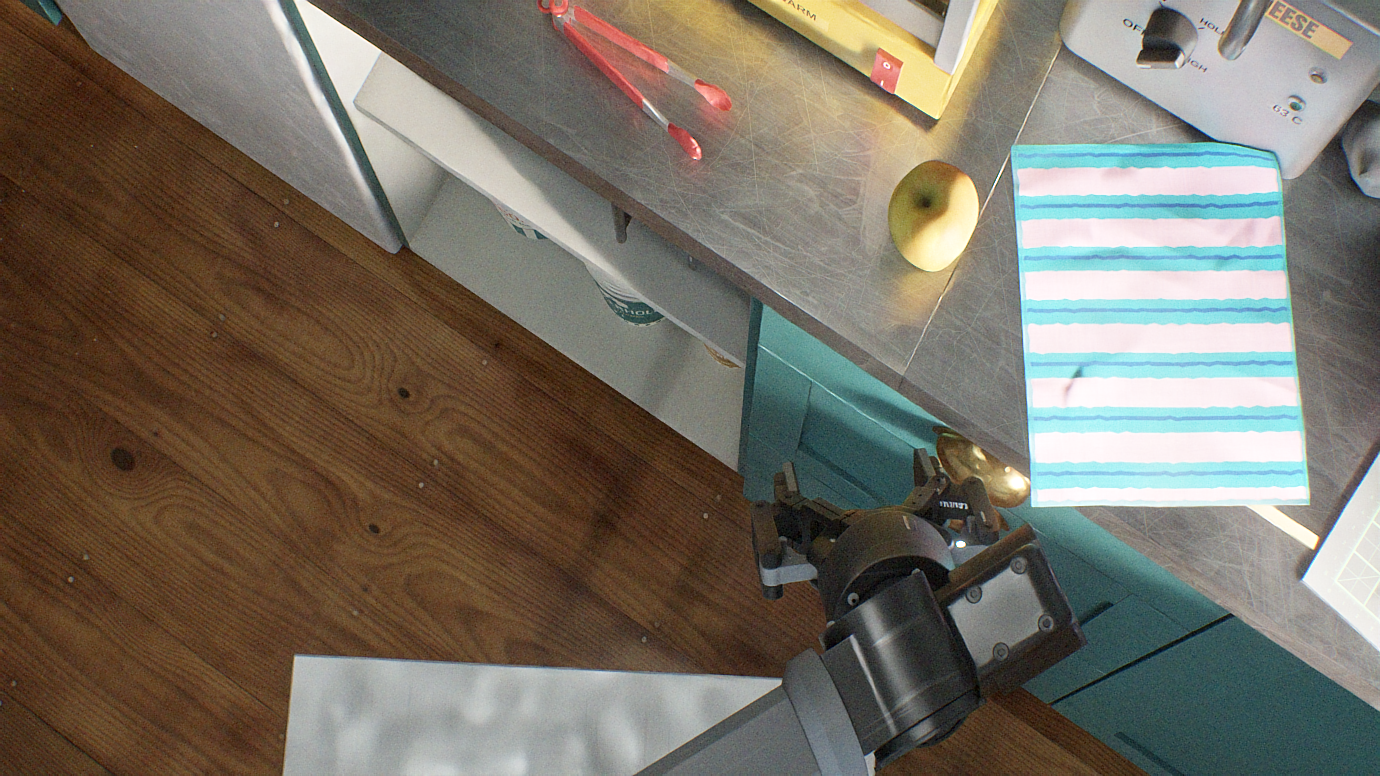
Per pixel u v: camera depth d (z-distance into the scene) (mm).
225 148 2216
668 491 2098
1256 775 1647
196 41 1800
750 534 2083
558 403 2127
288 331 2155
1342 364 1171
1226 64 1112
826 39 1202
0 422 2132
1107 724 1822
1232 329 1177
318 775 1084
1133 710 1696
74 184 2208
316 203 2196
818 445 1611
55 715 2044
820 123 1220
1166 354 1173
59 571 2086
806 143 1217
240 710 2042
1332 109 1084
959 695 658
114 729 2039
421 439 2119
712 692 1092
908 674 656
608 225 1661
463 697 1094
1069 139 1214
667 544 2082
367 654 2055
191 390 2139
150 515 2101
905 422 1350
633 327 2025
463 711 1092
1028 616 701
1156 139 1213
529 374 2136
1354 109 1083
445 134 1687
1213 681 1434
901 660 657
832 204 1205
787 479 914
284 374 2142
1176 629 1373
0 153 2220
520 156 1680
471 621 2063
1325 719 1359
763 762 659
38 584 2082
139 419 2131
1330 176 1204
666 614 2061
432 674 1098
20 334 2160
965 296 1187
